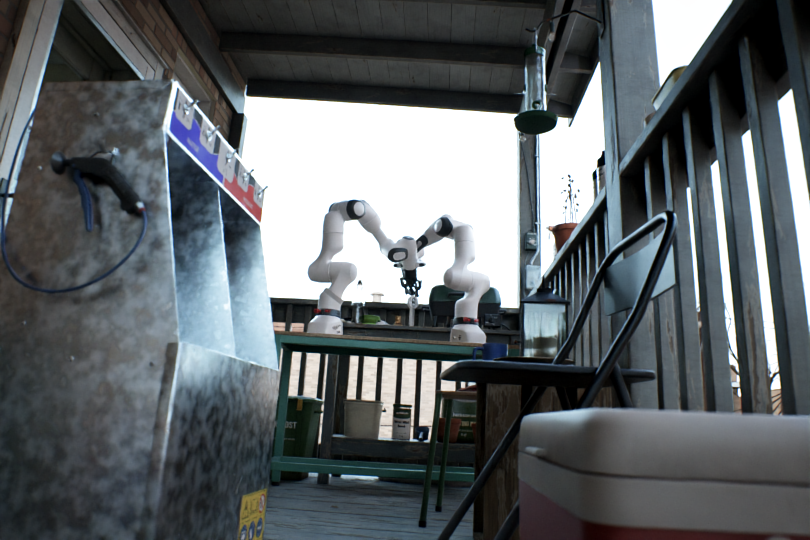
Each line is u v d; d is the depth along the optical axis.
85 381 0.783
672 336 1.362
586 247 2.122
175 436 0.769
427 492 1.964
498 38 3.616
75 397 0.778
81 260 0.834
